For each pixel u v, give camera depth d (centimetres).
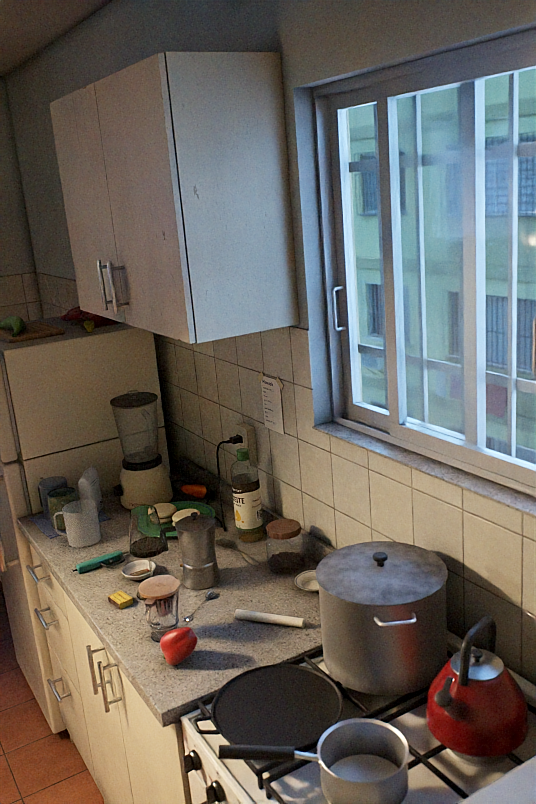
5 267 393.8
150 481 243.1
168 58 160.7
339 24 154.2
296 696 148.1
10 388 240.9
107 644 176.1
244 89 170.7
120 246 201.7
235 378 226.7
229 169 172.7
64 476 255.3
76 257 236.6
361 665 145.5
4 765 265.5
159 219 176.3
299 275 186.1
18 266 397.0
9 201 388.6
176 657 161.9
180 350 257.8
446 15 130.1
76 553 220.2
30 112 350.9
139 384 262.5
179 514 230.0
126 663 166.6
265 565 204.0
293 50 169.3
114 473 264.3
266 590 191.5
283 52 172.6
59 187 336.9
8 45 302.9
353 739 130.9
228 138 171.1
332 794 120.5
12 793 252.6
